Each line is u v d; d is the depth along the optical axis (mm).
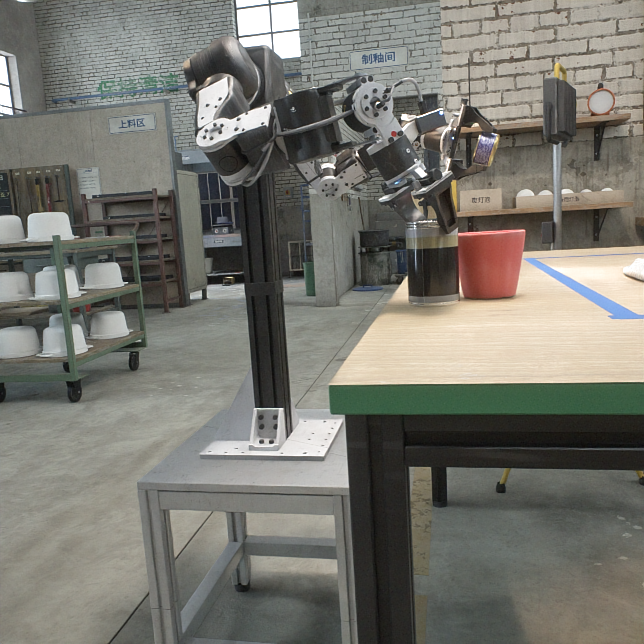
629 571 1617
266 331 1272
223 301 7999
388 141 841
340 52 6456
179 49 10880
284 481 1126
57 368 4552
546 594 1543
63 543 1950
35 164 7739
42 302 3476
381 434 517
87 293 3792
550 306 833
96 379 4130
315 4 6420
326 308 6783
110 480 2425
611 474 2200
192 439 1381
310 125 854
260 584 1662
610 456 483
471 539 1823
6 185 7647
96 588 1691
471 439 513
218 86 996
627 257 1491
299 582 1660
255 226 1240
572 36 2818
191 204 7980
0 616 1592
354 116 840
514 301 898
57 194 7548
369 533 532
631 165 2859
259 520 2021
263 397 1297
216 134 914
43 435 3028
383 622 556
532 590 1562
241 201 1237
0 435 3070
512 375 500
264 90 1162
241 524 1598
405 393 496
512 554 1730
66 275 3557
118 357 4815
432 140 1365
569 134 2069
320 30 6456
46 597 1663
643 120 2810
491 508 2005
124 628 1512
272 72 1172
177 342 5298
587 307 807
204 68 1036
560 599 1520
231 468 1202
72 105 11407
